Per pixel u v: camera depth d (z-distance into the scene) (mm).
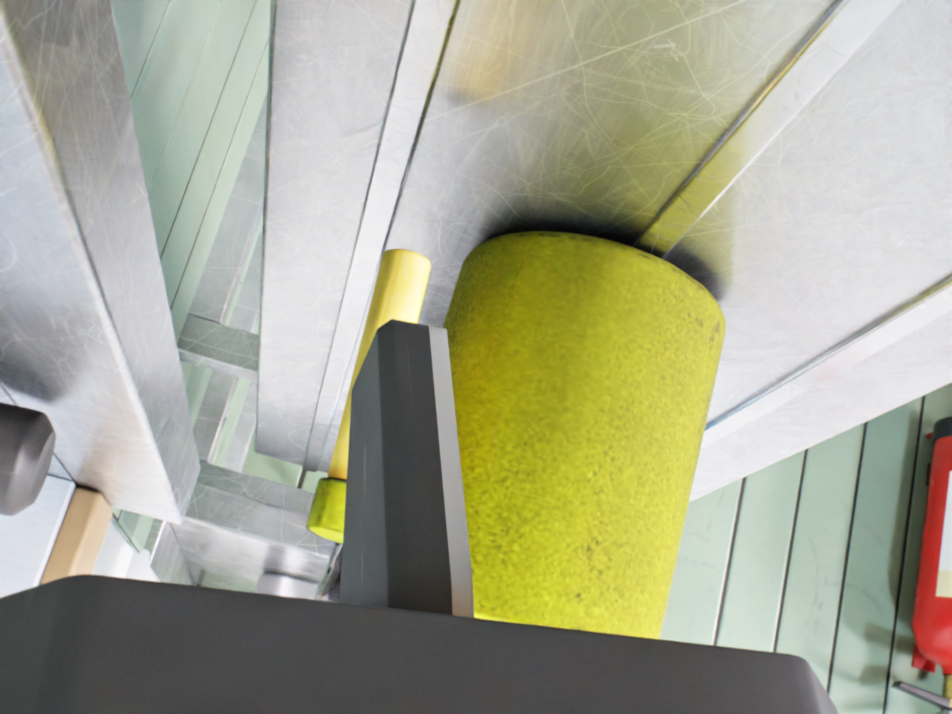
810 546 1889
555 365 427
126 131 297
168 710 117
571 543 407
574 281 439
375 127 418
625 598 413
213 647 123
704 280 471
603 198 427
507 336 437
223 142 797
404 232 498
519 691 133
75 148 257
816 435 613
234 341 872
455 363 449
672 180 403
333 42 373
